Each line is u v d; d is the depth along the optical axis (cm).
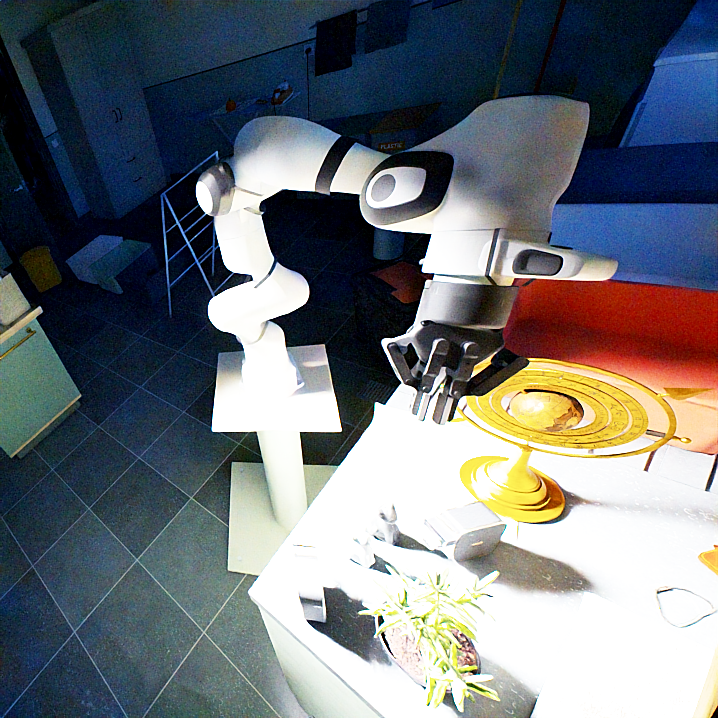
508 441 72.9
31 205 407.4
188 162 512.7
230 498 189.7
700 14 140.1
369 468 91.4
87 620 173.9
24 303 221.9
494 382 45.4
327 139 62.4
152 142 514.6
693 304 82.9
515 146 38.9
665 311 86.0
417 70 300.3
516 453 73.2
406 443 92.7
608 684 49.6
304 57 346.1
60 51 410.1
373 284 195.6
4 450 247.7
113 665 158.4
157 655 155.5
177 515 194.4
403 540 79.4
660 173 127.3
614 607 54.3
